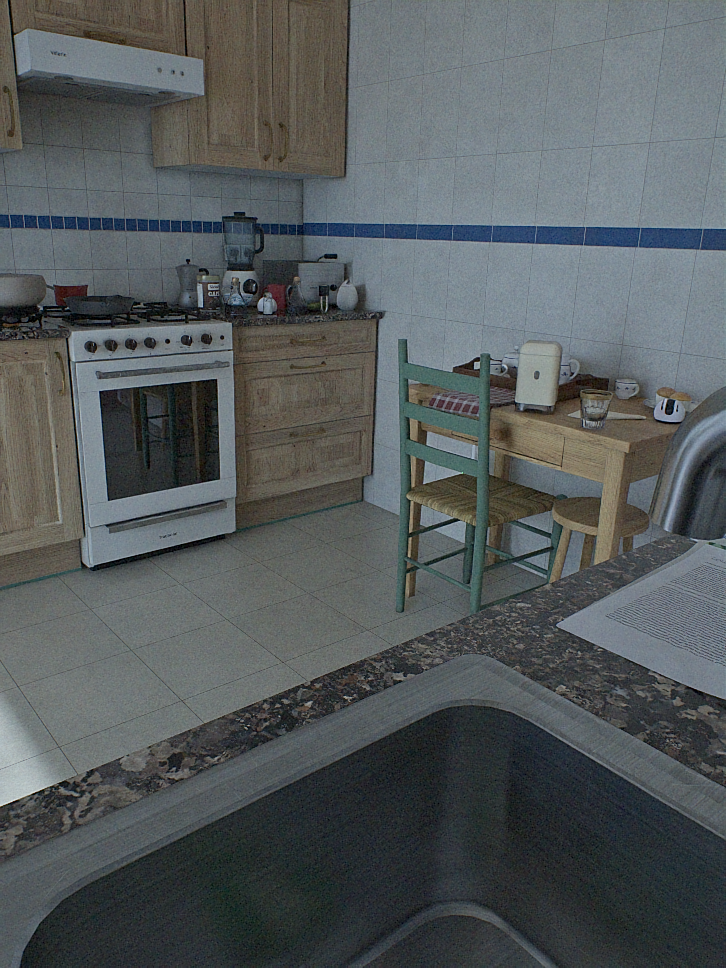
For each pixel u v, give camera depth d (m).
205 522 3.034
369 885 0.537
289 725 0.524
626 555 0.823
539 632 0.657
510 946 0.559
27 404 2.519
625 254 2.418
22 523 2.615
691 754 0.506
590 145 2.444
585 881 0.516
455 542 3.218
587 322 2.567
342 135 3.294
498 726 0.554
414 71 2.960
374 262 3.333
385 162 3.171
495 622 0.672
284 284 3.394
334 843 0.506
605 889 0.504
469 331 2.980
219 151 2.966
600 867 0.505
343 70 3.214
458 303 2.998
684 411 2.083
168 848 0.422
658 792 0.468
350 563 2.984
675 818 0.459
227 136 2.973
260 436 3.132
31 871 0.397
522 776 0.549
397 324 3.290
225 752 0.495
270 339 3.046
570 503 2.357
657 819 0.468
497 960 0.548
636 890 0.486
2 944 0.356
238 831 0.451
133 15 2.644
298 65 3.081
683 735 0.525
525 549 2.957
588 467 2.036
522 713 0.543
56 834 0.424
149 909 0.422
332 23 3.129
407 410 2.354
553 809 0.530
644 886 0.481
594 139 2.429
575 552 2.775
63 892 0.386
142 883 0.416
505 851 0.569
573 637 0.650
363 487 3.679
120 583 2.761
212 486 2.999
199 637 2.413
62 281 3.045
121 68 2.542
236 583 2.788
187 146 2.908
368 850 0.529
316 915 0.509
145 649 2.335
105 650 2.323
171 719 2.007
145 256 3.230
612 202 2.420
